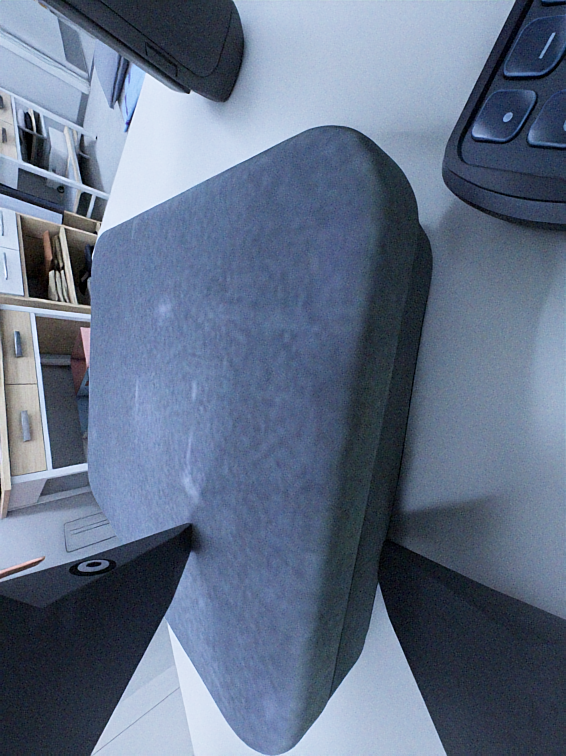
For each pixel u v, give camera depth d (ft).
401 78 0.300
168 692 2.857
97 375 0.569
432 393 0.288
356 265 0.183
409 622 0.240
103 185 9.613
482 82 0.202
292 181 0.210
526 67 0.186
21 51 9.109
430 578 0.218
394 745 0.326
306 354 0.206
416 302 0.253
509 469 0.248
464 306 0.267
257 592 0.250
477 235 0.259
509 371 0.246
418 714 0.307
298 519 0.217
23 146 10.589
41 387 5.458
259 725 0.255
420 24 0.286
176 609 0.359
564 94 0.175
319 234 0.195
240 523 0.264
